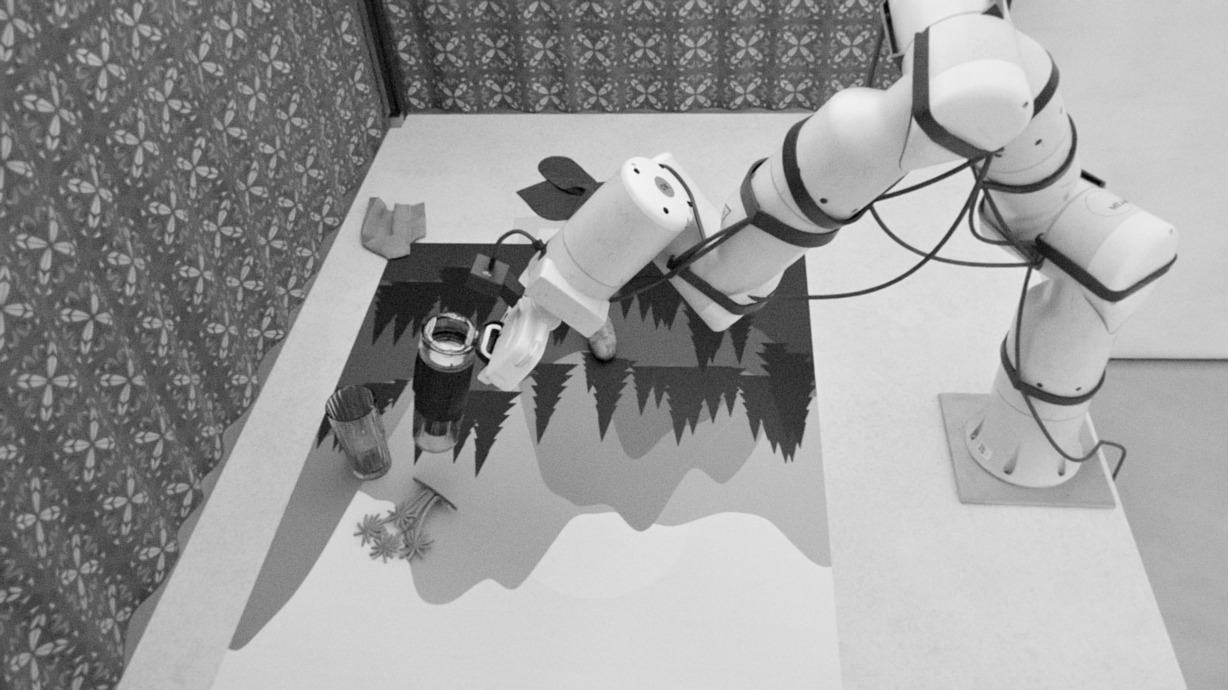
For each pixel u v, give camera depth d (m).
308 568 1.331
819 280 1.718
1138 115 2.246
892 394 1.510
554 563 1.316
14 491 1.053
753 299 1.118
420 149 2.106
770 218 1.007
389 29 2.090
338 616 1.274
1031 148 0.988
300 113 1.736
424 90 2.198
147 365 1.307
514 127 2.152
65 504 1.147
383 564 1.329
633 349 1.613
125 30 1.235
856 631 1.220
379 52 2.084
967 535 1.315
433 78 2.175
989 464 1.374
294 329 1.696
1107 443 1.390
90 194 1.166
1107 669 1.167
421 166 2.056
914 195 1.889
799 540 1.322
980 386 1.513
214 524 1.395
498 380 1.143
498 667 1.209
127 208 1.254
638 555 1.318
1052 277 1.168
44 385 1.089
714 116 2.142
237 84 1.520
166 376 1.342
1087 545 1.294
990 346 1.576
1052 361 1.220
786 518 1.350
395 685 1.199
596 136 2.107
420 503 1.379
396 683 1.200
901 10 0.894
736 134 2.083
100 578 1.219
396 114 2.167
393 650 1.234
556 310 1.109
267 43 1.626
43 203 1.082
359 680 1.206
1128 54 2.146
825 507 1.360
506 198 1.954
